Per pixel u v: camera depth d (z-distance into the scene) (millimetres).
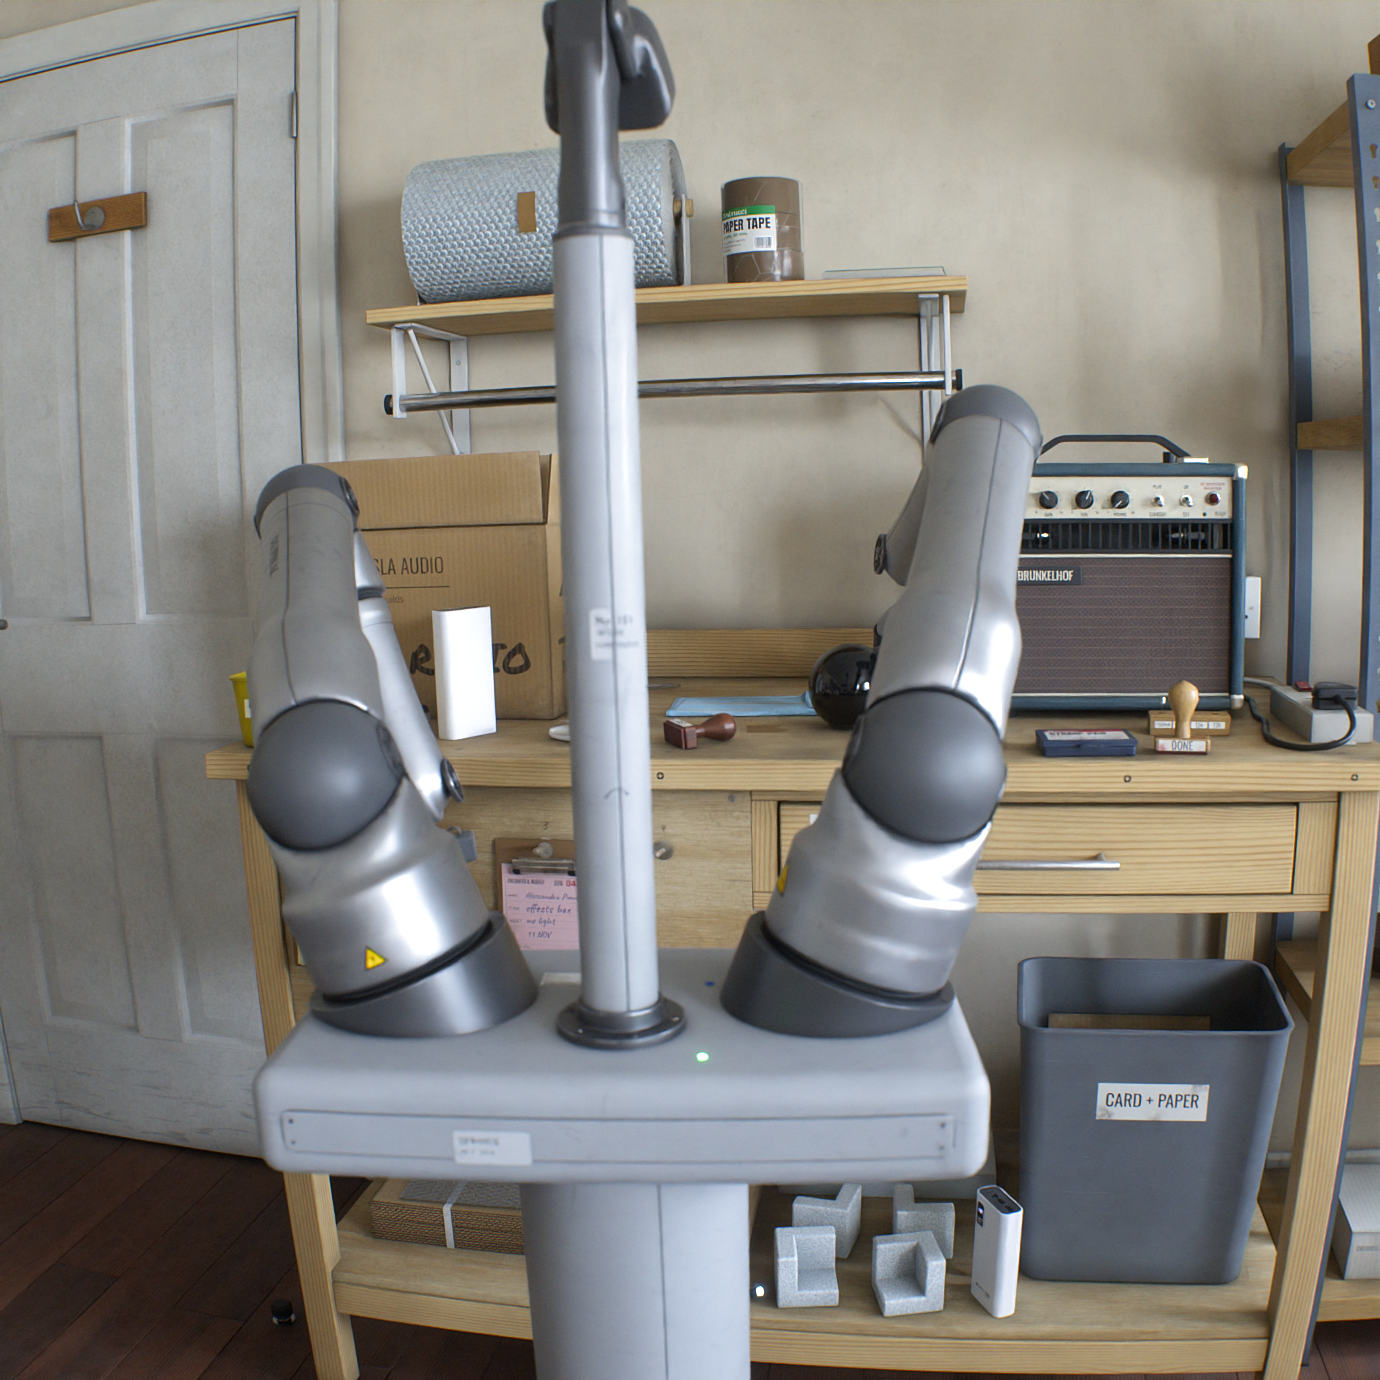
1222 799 1312
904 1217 1608
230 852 2202
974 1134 813
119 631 2175
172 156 2031
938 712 889
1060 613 1531
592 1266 891
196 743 2190
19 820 2286
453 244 1734
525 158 1729
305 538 1117
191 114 2021
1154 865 1332
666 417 1945
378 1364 1706
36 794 2266
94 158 2055
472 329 1894
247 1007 2246
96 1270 1903
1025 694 1550
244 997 2244
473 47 1908
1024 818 1350
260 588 2111
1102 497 1502
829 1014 876
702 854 1426
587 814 870
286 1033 1555
